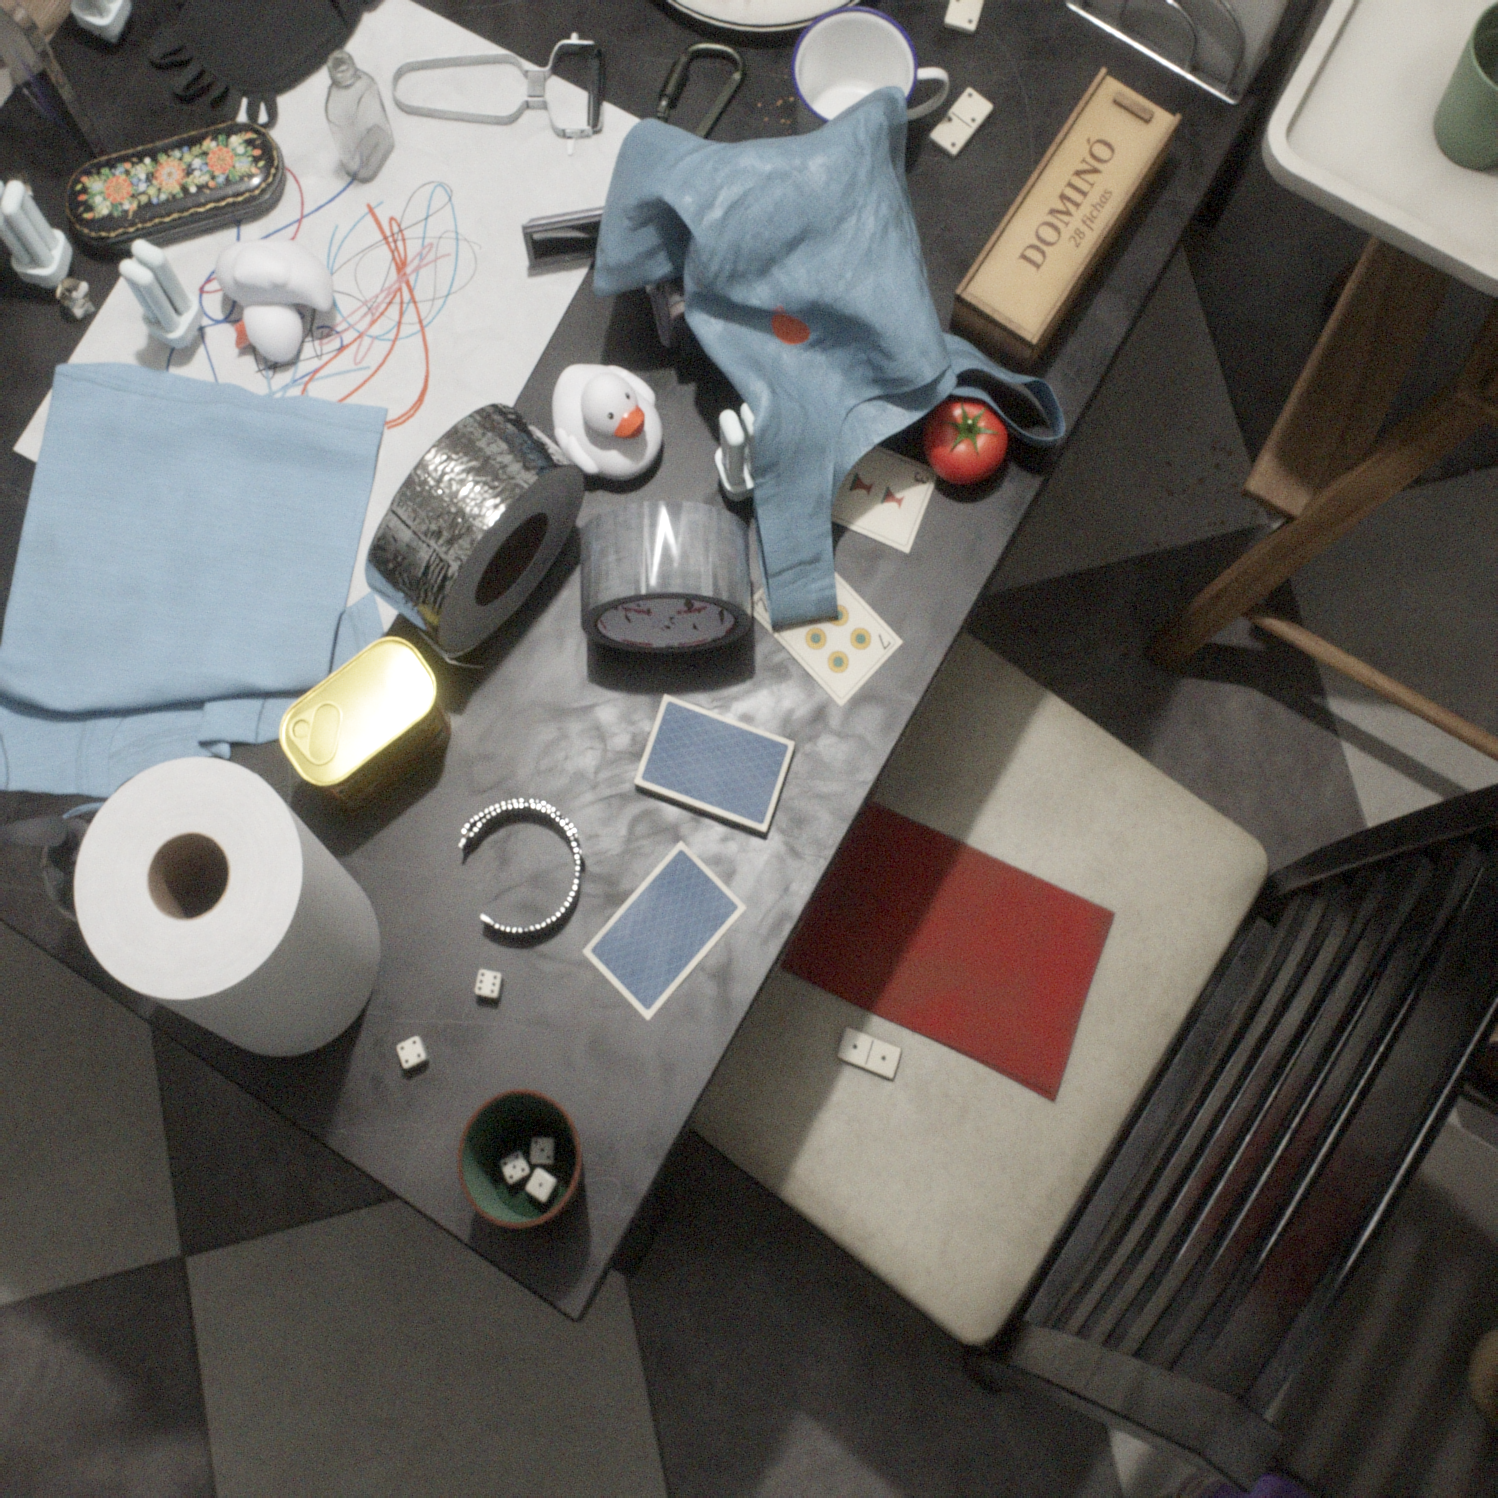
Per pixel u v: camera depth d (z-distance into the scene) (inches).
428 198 55.74
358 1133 49.03
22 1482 74.96
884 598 52.58
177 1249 77.09
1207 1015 62.33
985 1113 59.87
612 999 49.83
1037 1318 59.98
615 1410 75.34
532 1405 75.43
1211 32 54.89
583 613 49.37
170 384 54.24
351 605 52.38
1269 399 86.04
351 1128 49.06
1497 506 84.60
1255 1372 41.45
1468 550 84.10
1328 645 75.69
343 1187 77.63
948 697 63.37
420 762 51.08
